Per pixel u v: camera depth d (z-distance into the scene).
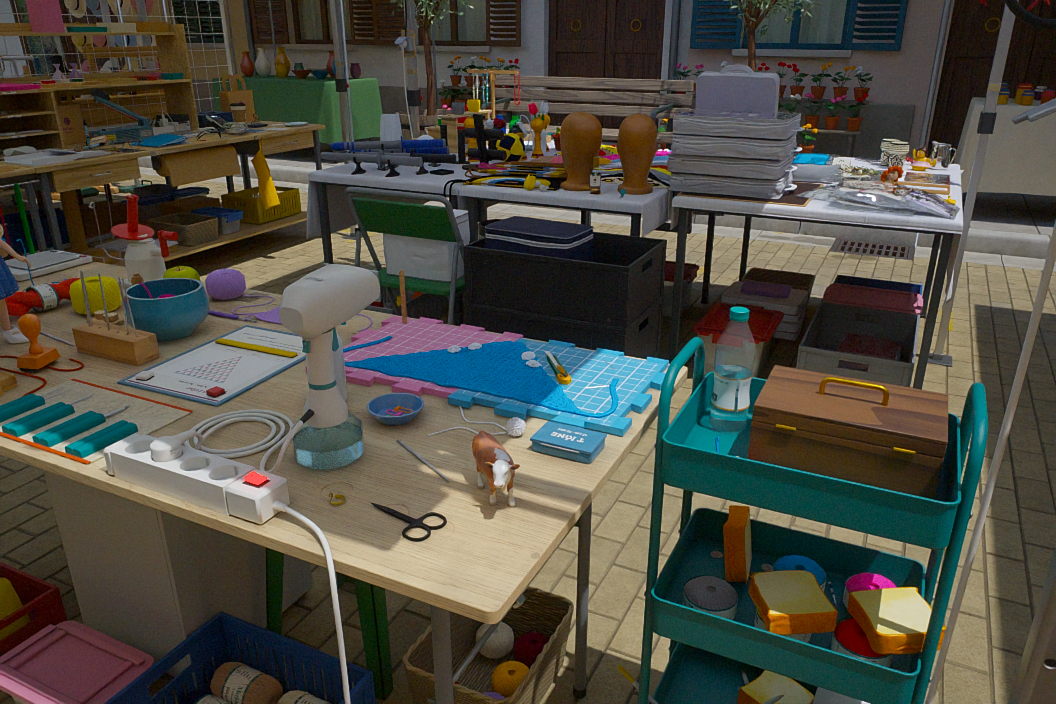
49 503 2.407
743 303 3.709
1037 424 2.910
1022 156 5.238
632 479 2.540
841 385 1.247
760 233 5.658
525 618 1.829
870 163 3.726
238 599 1.784
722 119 2.851
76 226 4.387
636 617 1.943
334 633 1.897
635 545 2.214
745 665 1.586
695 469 1.155
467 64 8.456
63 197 4.318
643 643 1.358
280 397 1.345
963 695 1.717
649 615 1.330
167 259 4.335
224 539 1.713
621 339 2.582
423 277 3.014
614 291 2.541
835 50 6.848
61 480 1.665
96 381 1.405
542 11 7.906
